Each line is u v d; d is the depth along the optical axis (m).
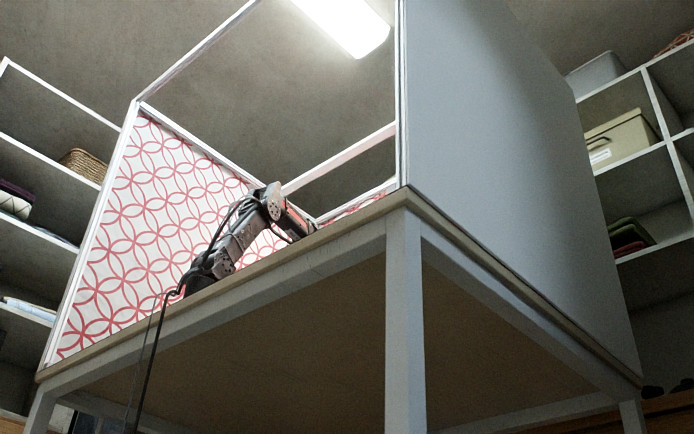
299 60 2.699
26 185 2.446
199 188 2.178
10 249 2.274
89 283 1.729
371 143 2.221
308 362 1.377
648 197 2.288
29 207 2.278
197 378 1.469
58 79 2.833
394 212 0.939
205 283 1.260
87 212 2.569
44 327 2.108
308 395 1.525
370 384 1.459
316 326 1.245
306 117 2.960
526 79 1.631
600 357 1.306
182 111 2.959
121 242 1.857
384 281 1.104
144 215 1.957
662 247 1.916
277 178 3.313
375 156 3.153
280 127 3.018
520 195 1.271
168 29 2.599
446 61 1.238
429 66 1.161
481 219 1.079
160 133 2.137
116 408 1.604
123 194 1.927
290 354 1.349
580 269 1.382
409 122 1.008
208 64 2.735
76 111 2.556
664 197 2.285
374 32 2.500
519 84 1.565
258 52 2.674
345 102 2.878
